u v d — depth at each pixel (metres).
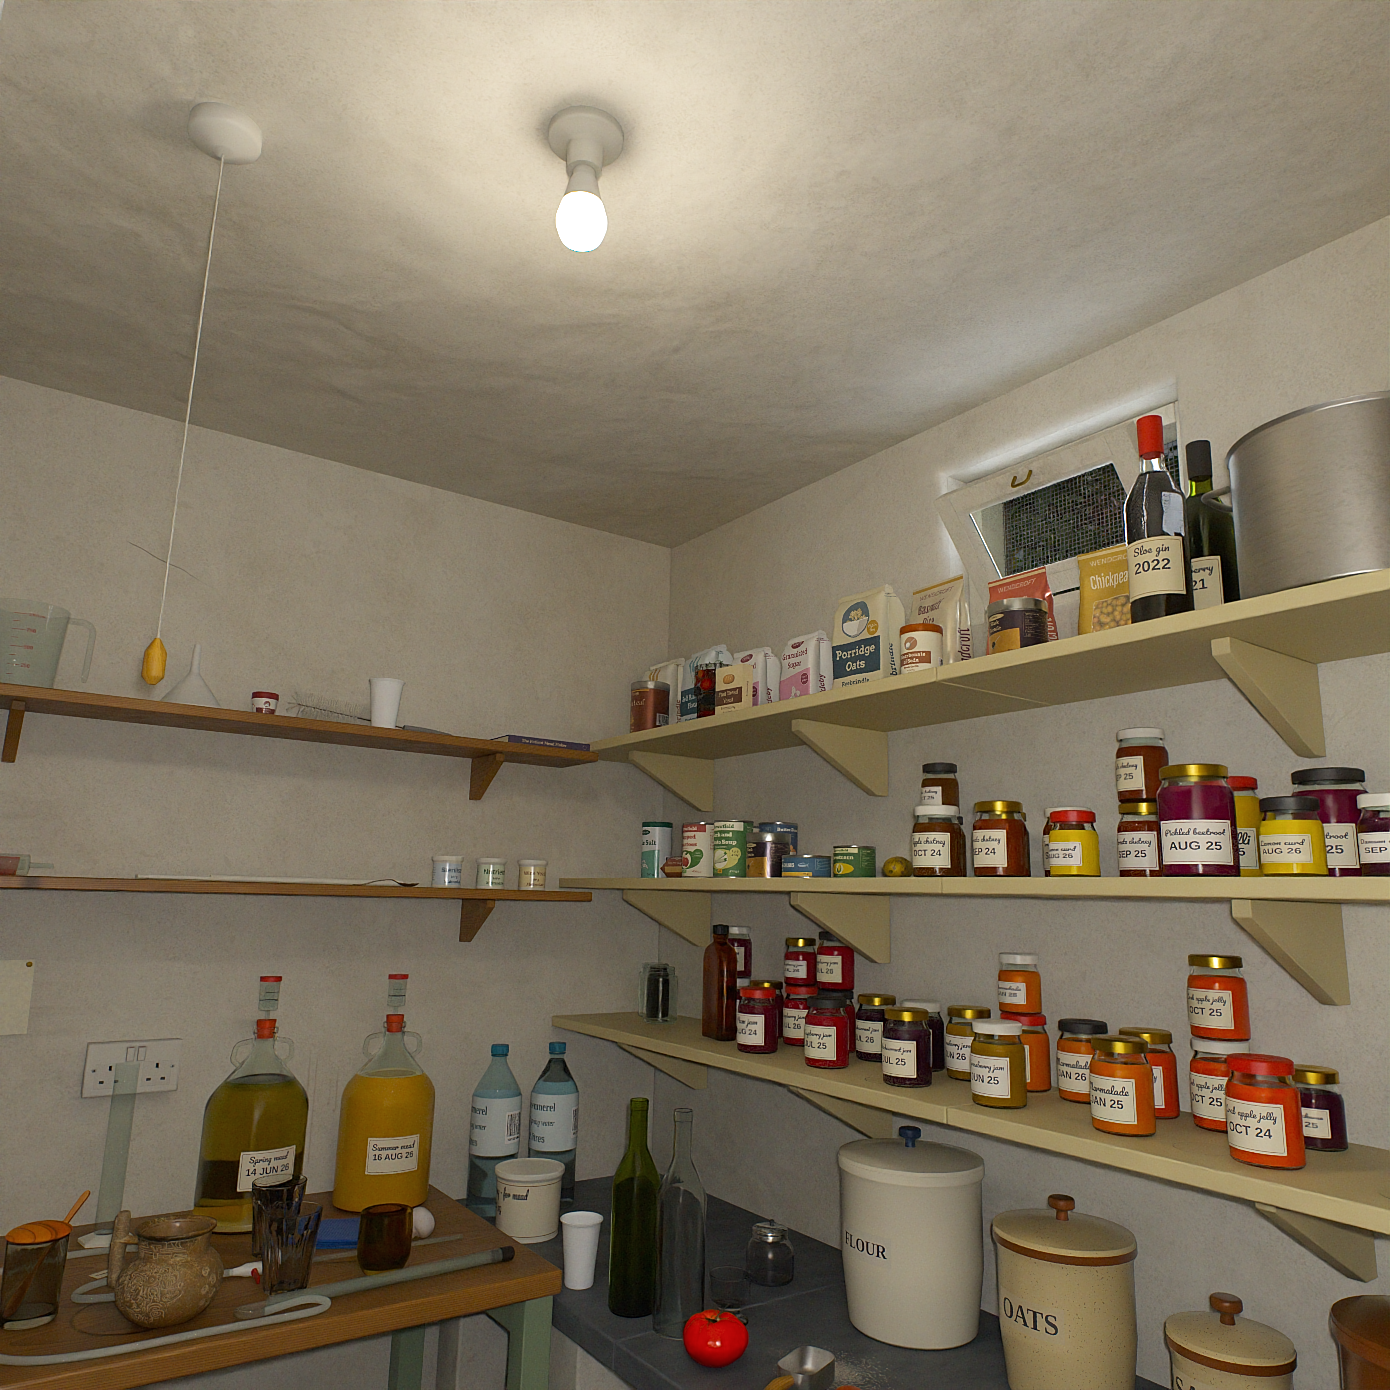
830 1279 1.683
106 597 1.869
